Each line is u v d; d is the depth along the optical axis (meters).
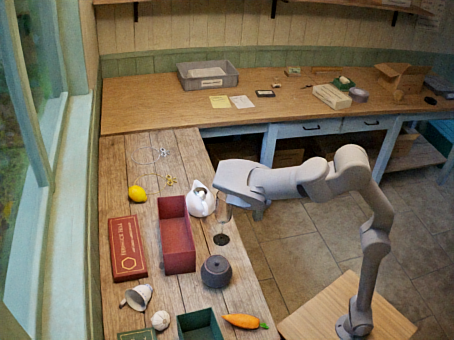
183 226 1.297
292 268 2.208
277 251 2.311
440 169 3.157
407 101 2.295
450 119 3.453
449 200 2.808
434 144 3.189
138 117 1.878
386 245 0.741
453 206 2.745
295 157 2.569
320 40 2.496
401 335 1.035
